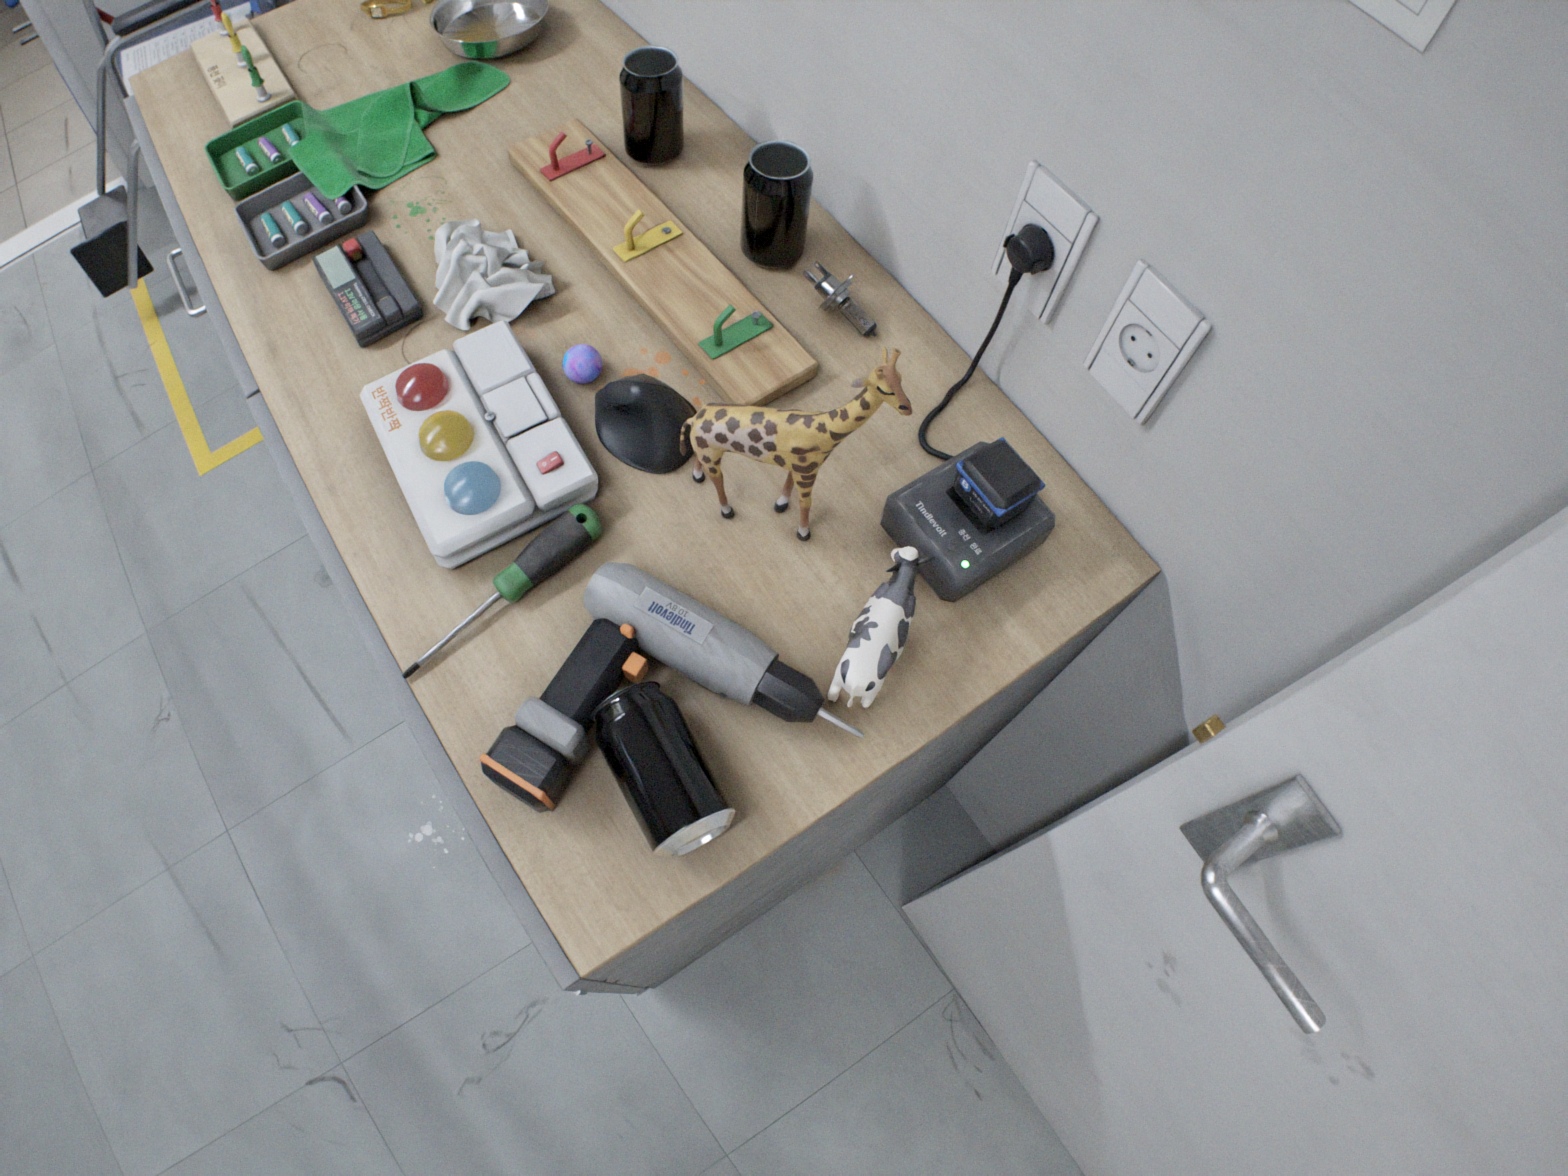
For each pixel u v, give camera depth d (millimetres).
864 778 705
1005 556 742
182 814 1469
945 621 759
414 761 1536
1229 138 509
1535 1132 417
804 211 834
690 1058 1383
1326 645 667
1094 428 779
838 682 678
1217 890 508
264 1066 1324
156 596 1621
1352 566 607
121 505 1691
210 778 1497
